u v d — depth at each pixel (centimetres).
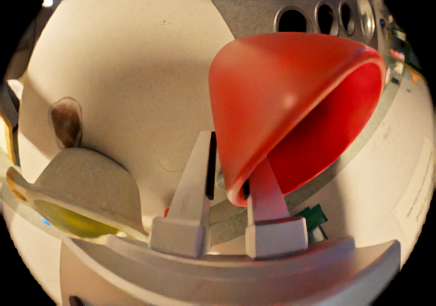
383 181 16.0
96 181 13.3
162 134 20.7
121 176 18.7
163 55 13.3
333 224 21.5
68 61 8.0
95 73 11.2
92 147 17.6
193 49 13.8
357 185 22.0
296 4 10.2
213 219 39.4
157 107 17.6
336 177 27.6
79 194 9.8
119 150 19.9
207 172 5.1
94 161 15.1
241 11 11.2
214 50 14.5
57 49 5.7
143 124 18.5
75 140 15.3
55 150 14.2
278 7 10.8
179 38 12.4
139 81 14.4
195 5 9.8
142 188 27.9
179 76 15.7
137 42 11.1
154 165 24.4
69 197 8.3
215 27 12.4
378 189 16.5
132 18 8.7
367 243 11.6
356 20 9.4
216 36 13.3
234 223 37.1
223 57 6.5
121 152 20.3
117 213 13.4
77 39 6.9
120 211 14.2
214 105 6.2
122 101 15.2
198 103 19.0
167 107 18.1
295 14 12.5
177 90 16.9
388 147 17.8
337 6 8.4
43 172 7.9
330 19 12.3
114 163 18.8
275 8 11.0
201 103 19.2
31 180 13.2
